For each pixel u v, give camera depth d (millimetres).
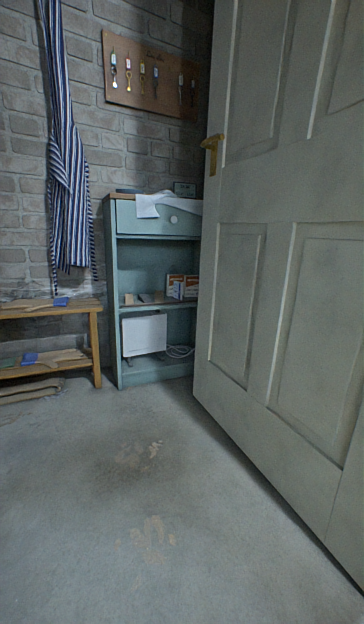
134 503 758
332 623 553
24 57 1004
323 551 669
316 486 670
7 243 1144
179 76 1202
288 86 624
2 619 540
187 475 852
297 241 658
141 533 684
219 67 839
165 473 856
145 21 1123
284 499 789
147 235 1124
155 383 1363
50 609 553
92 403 1183
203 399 1170
